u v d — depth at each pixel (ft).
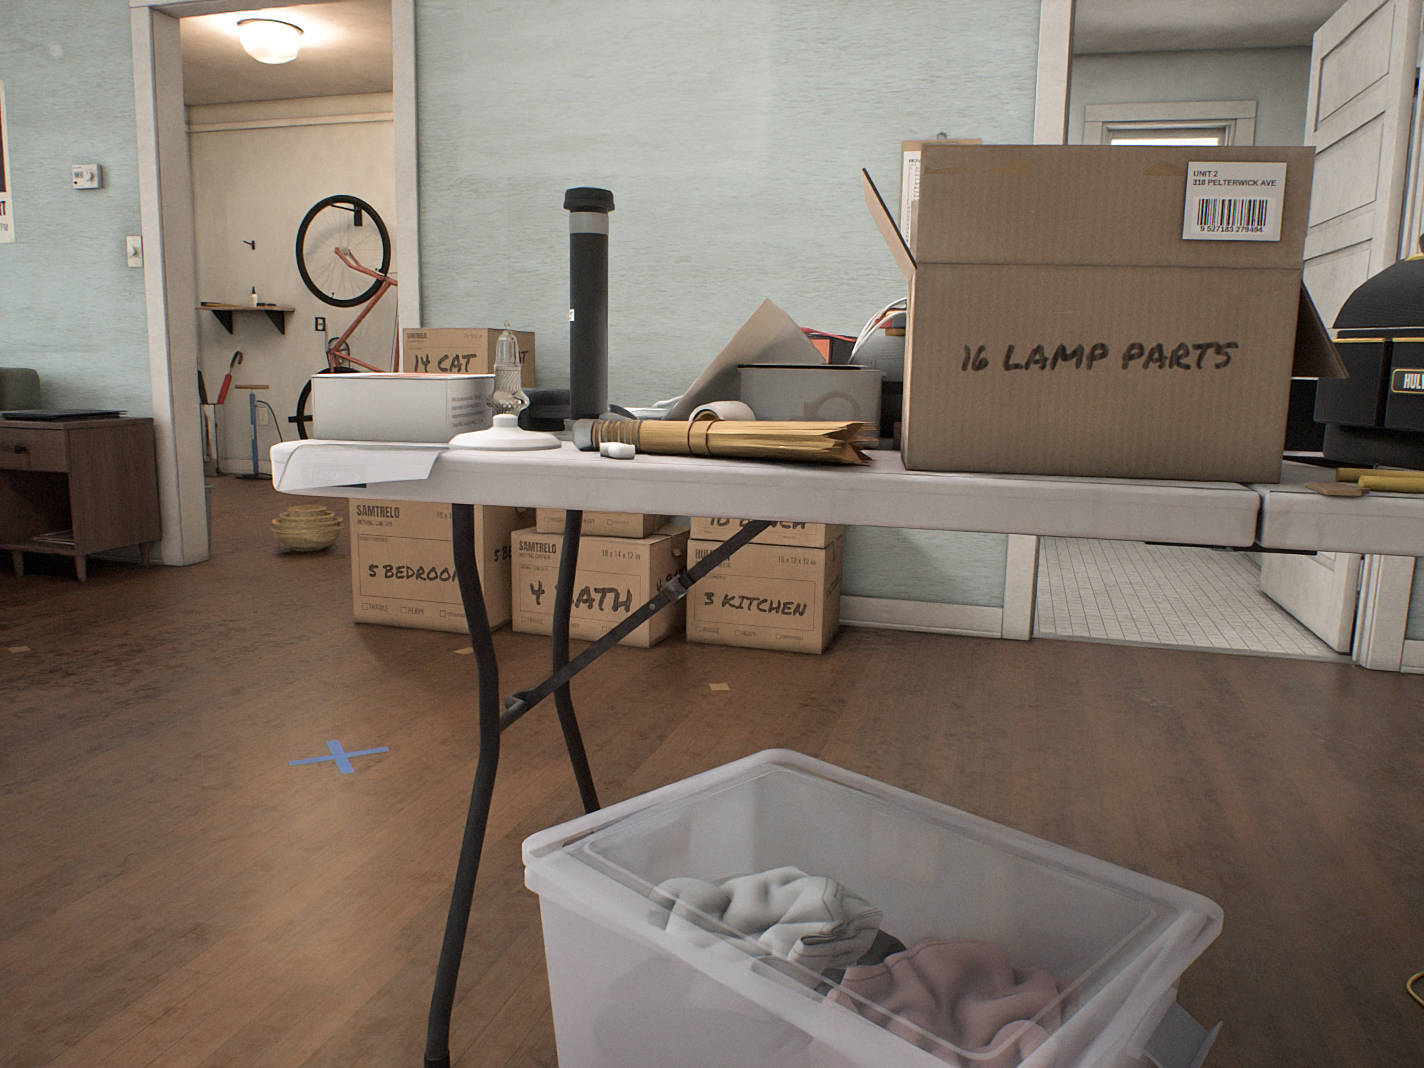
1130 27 16.080
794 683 9.019
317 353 22.562
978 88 9.904
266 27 16.535
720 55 10.506
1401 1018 4.417
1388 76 9.609
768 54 10.378
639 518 10.052
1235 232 2.718
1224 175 2.698
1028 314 2.845
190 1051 4.068
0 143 13.111
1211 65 17.093
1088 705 8.573
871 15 10.056
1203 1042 3.000
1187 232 2.735
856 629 10.887
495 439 3.326
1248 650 10.298
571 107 11.011
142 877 5.422
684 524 11.420
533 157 11.213
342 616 10.966
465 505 3.884
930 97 10.034
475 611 4.029
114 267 12.926
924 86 10.032
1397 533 2.606
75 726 7.574
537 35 10.984
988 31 9.797
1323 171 11.501
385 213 21.590
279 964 4.685
